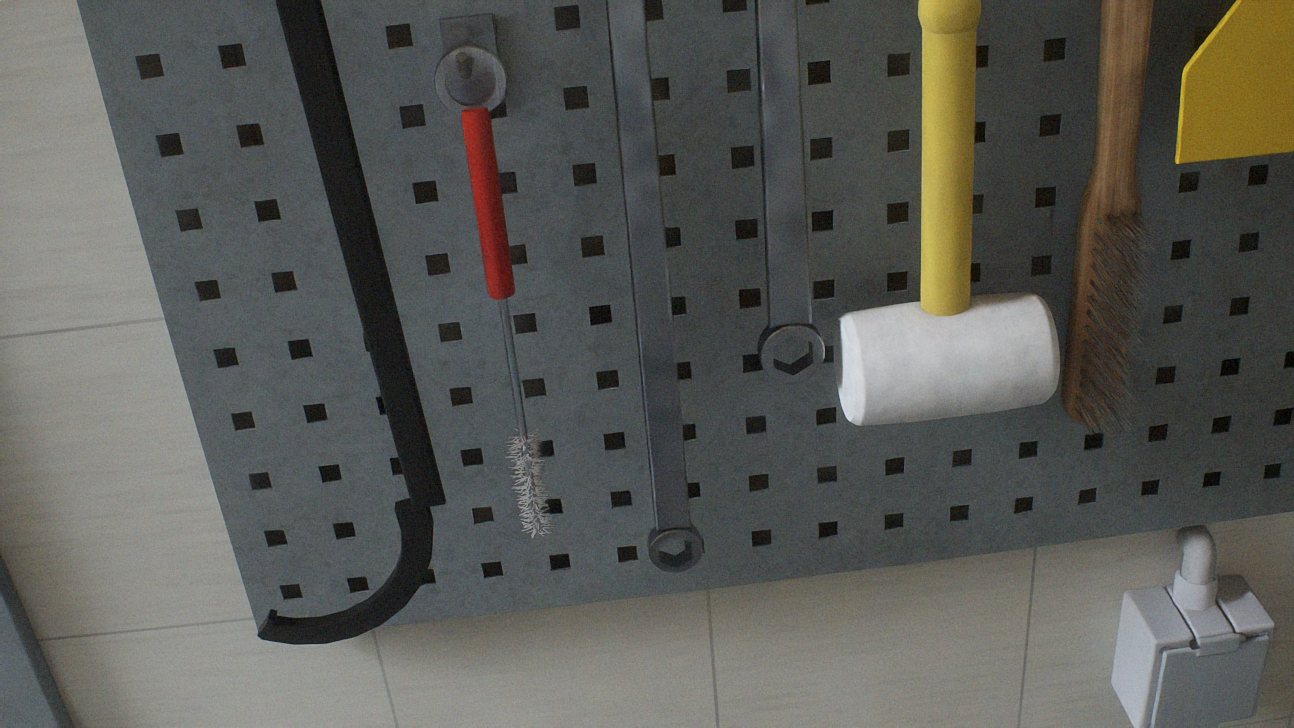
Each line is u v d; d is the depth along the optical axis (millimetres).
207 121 617
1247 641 793
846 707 863
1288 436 762
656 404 665
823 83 634
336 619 711
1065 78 643
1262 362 735
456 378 696
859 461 743
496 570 784
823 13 618
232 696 816
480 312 678
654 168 606
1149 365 729
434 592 763
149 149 621
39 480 728
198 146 623
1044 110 650
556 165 643
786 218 625
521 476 729
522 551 754
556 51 616
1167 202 681
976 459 750
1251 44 598
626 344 694
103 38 594
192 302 662
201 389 686
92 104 628
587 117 633
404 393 647
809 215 667
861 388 637
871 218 671
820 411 749
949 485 757
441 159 637
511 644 813
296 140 626
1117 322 647
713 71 627
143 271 673
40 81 620
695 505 748
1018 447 748
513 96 625
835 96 638
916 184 664
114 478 731
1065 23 629
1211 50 598
